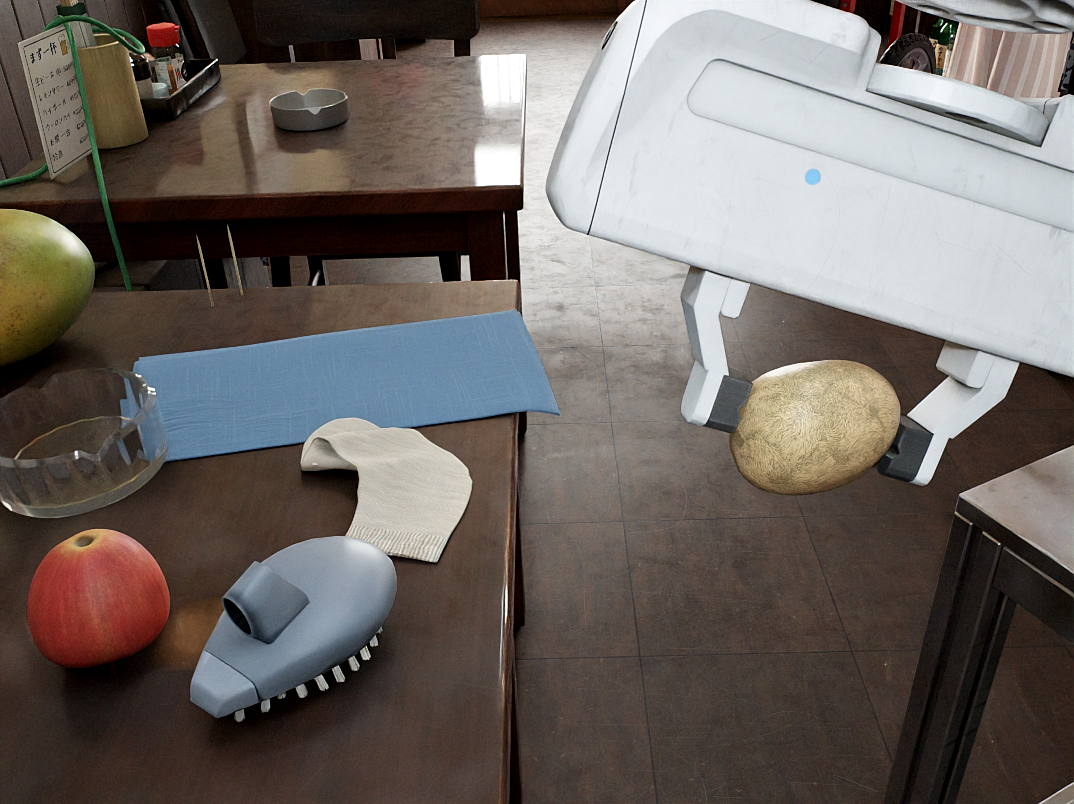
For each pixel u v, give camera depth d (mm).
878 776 1236
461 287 858
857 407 285
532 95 3919
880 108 268
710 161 269
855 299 282
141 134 1242
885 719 1309
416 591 538
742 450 302
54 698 483
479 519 589
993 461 1781
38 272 719
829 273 279
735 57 262
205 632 517
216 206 1077
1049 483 684
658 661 1408
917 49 2906
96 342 795
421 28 1882
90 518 602
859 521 1652
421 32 1885
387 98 1377
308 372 738
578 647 1435
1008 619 716
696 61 262
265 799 431
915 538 1612
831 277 279
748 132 268
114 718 471
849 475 295
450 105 1337
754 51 260
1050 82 2689
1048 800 1045
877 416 288
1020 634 1428
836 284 280
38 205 1077
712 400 297
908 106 268
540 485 1766
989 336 286
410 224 1127
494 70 1488
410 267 2575
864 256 278
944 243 278
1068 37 2563
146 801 432
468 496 605
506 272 1157
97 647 467
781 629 1452
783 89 268
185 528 591
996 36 2964
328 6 1870
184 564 563
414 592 538
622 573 1565
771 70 264
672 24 253
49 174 1150
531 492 1749
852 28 252
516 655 1426
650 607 1499
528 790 1236
